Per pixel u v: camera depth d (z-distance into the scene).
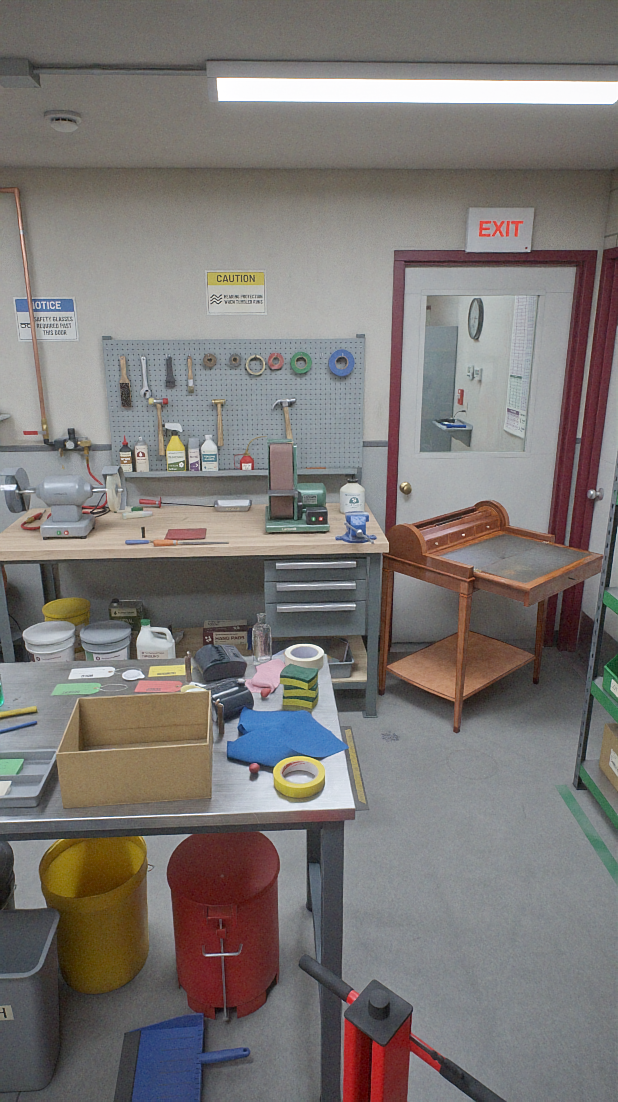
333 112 2.437
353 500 3.561
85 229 3.357
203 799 1.452
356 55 1.918
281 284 3.477
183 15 1.662
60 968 2.061
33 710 1.775
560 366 3.745
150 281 3.443
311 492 3.431
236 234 3.397
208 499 3.794
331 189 3.357
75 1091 1.767
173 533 3.267
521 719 3.406
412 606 4.132
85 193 3.310
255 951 1.907
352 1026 0.882
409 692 3.660
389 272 3.485
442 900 2.343
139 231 3.372
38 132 2.668
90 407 3.614
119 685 1.912
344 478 3.796
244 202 3.356
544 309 3.650
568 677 3.805
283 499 3.280
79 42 1.818
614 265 3.447
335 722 1.729
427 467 3.878
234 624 3.824
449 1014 1.958
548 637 4.141
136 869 2.174
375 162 3.204
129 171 3.291
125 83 2.130
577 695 3.621
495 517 3.644
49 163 3.184
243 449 3.685
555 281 3.610
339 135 2.737
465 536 3.492
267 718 1.744
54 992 1.779
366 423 3.711
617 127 2.648
